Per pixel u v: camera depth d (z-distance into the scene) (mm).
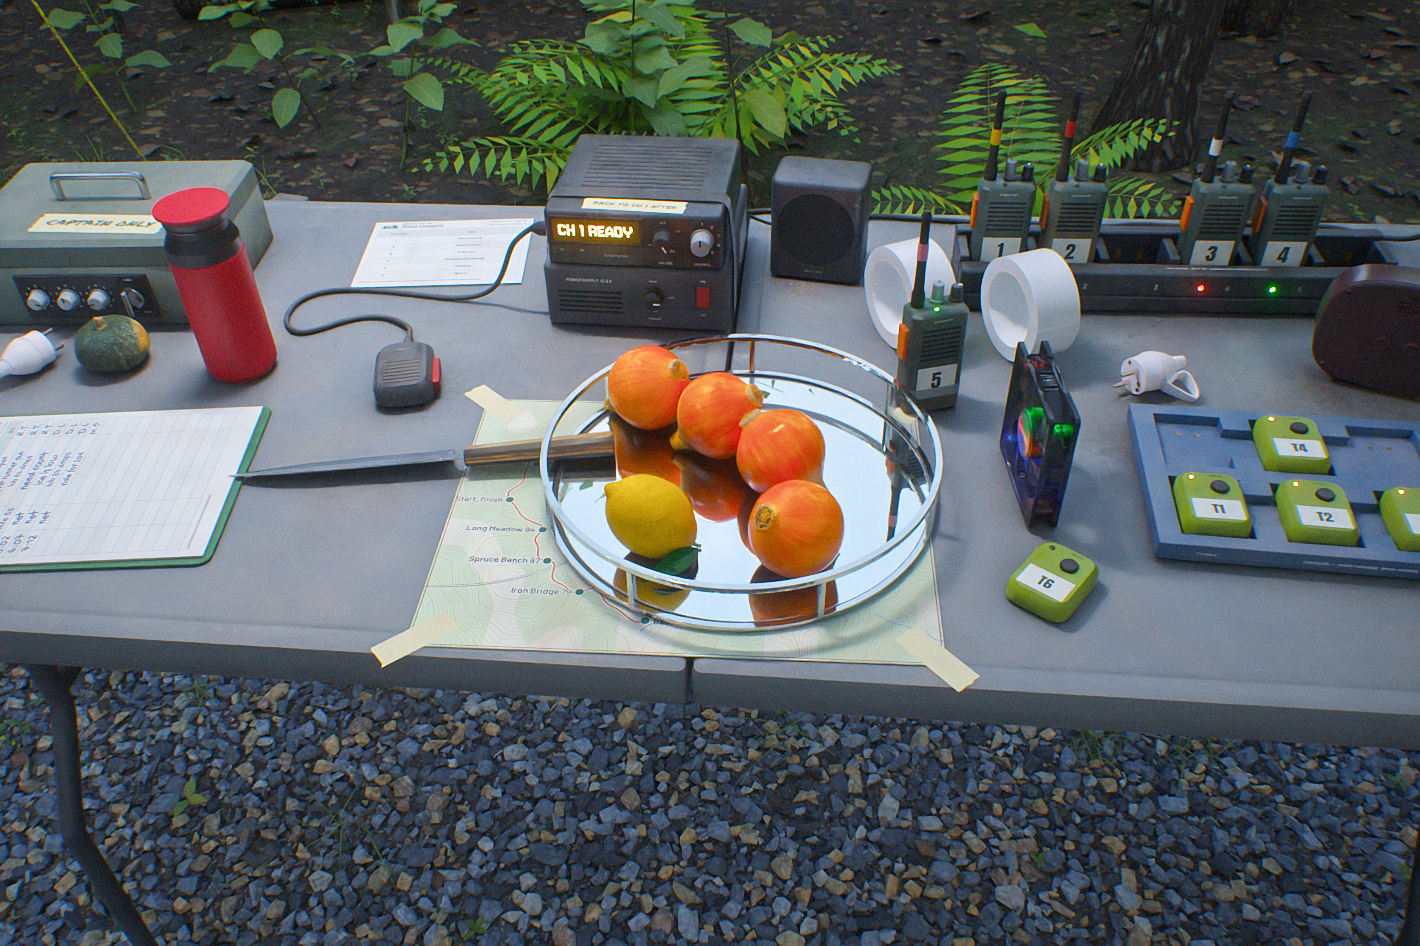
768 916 1561
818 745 1753
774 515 932
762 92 2689
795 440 1006
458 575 1002
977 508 1050
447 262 1405
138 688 1878
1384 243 1380
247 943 1549
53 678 1252
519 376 1226
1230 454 1078
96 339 1217
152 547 1033
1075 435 957
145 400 1212
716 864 1610
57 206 1321
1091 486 1068
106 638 965
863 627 944
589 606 970
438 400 1198
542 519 1053
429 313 1324
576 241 1227
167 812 1707
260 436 1155
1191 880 1583
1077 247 1266
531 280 1373
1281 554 967
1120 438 1119
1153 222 1421
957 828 1645
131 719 1841
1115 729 909
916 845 1622
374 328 1304
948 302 1101
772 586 912
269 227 1452
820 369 1220
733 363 1235
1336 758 1721
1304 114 1170
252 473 1102
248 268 1175
